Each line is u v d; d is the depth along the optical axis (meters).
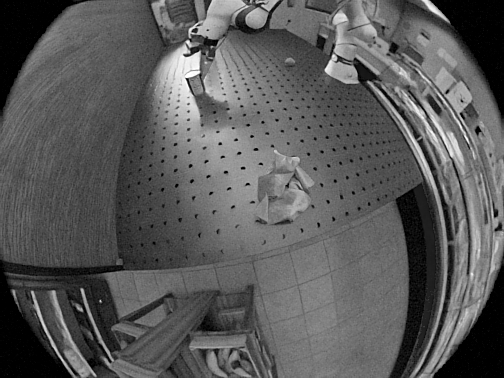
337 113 0.484
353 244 1.121
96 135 0.305
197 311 0.651
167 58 0.737
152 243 0.349
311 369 0.672
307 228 0.358
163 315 0.930
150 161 0.430
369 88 0.962
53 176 0.136
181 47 0.809
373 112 0.502
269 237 0.354
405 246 1.049
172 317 0.555
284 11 1.208
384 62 0.874
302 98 0.507
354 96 0.532
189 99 0.519
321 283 1.032
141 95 0.574
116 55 0.302
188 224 0.366
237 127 0.458
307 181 0.368
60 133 0.147
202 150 0.434
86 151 0.263
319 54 0.694
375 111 0.506
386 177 0.397
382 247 1.083
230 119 0.470
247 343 0.365
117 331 0.315
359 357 0.627
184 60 0.679
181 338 0.363
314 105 0.494
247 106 0.490
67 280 0.529
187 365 0.331
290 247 1.145
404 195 1.067
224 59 0.639
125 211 0.378
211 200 0.385
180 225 0.365
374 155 0.424
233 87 0.532
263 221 0.344
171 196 0.391
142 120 0.500
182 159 0.426
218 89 0.531
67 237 0.157
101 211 0.310
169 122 0.481
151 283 1.034
